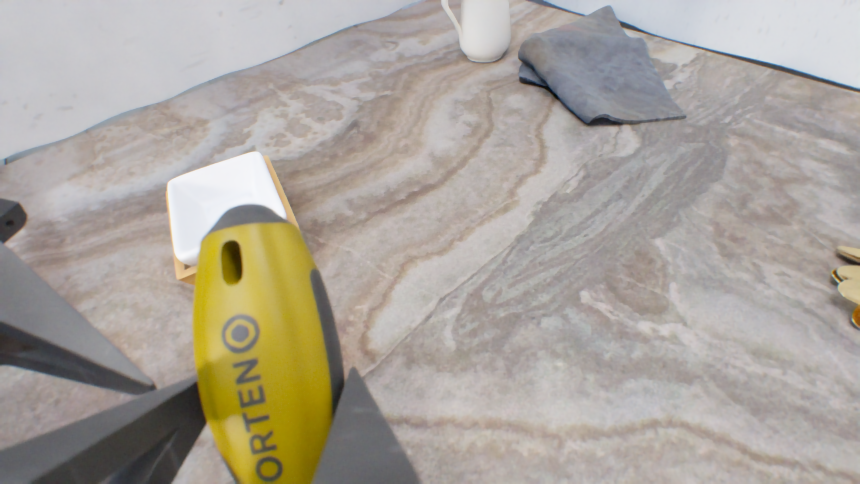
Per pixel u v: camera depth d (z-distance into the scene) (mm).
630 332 302
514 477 247
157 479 106
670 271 334
